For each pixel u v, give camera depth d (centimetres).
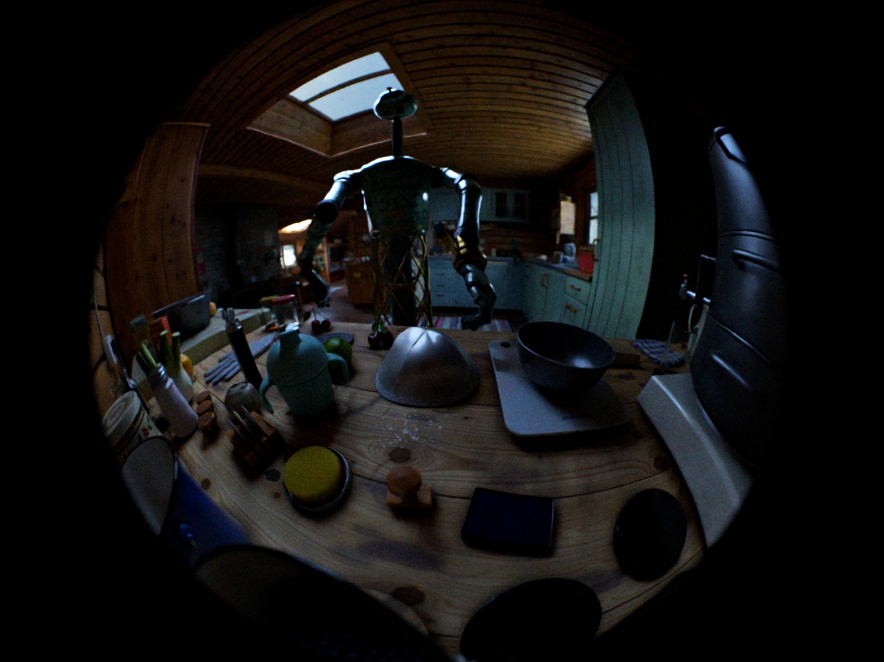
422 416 23.6
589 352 25.5
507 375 27.8
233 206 165.1
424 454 18.5
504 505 12.2
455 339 43.7
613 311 72.1
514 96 68.9
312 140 113.8
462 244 36.8
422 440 20.2
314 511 11.0
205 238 151.1
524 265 252.9
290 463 13.5
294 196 235.7
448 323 270.6
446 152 171.0
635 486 10.2
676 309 46.5
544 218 273.6
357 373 32.0
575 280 110.6
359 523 11.1
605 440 16.9
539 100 66.7
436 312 316.8
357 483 14.8
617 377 27.3
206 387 22.7
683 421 10.0
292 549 7.0
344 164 174.3
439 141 146.5
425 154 175.3
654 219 38.3
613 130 39.2
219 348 38.1
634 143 31.9
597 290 85.8
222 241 183.9
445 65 46.3
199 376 25.0
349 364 34.5
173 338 14.6
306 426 20.5
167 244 29.2
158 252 25.2
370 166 52.1
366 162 180.0
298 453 14.8
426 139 141.0
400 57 37.7
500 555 8.6
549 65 31.8
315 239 48.7
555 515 10.9
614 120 34.7
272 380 17.7
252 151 81.0
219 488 8.7
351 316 308.5
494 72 48.9
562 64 27.4
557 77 39.3
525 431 18.4
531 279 219.6
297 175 166.4
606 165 56.0
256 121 52.5
